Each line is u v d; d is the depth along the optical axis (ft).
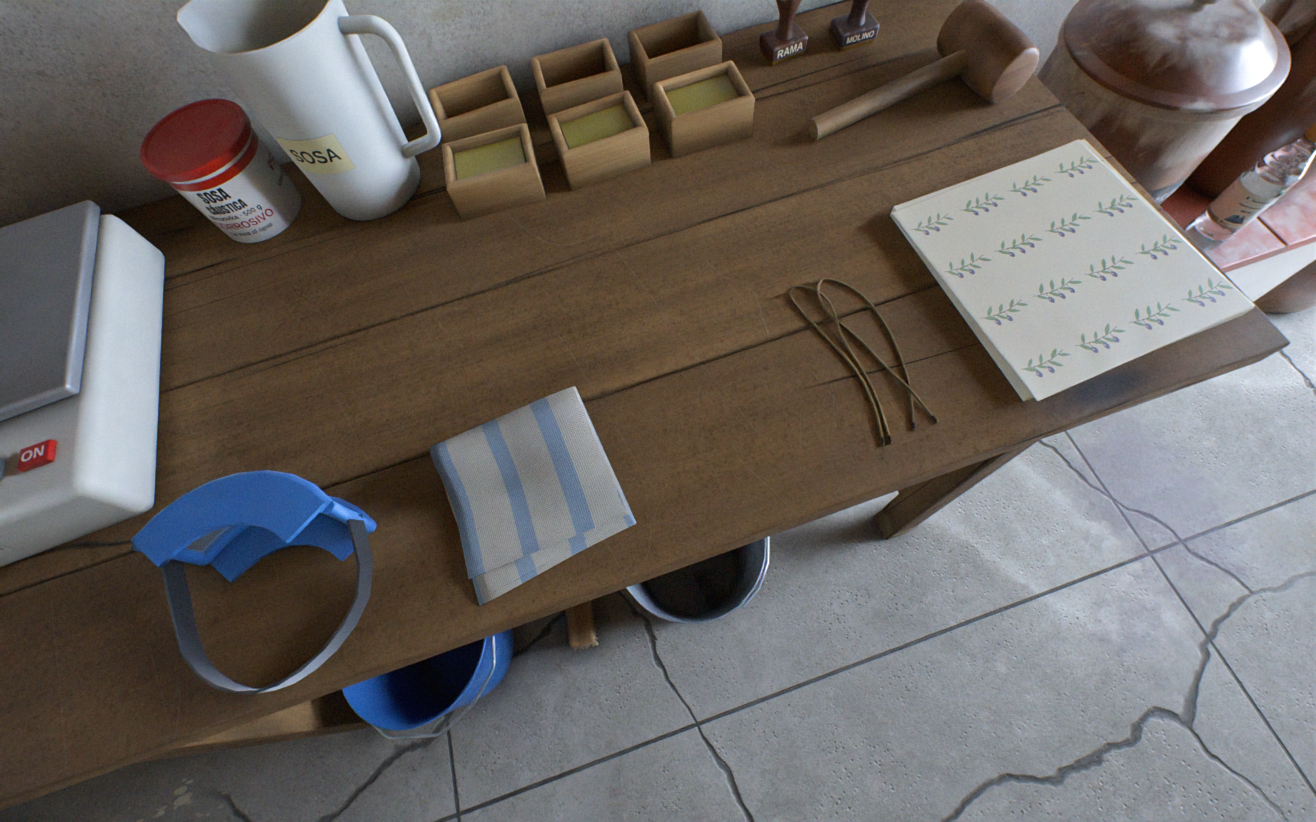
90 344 1.599
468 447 1.530
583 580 1.453
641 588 3.507
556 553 1.469
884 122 2.066
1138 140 2.400
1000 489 4.038
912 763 3.388
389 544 1.535
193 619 1.472
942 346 1.657
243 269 2.008
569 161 1.931
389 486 1.608
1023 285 1.676
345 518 1.410
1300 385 4.188
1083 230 1.742
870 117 2.082
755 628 3.776
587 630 3.704
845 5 2.375
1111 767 3.303
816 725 3.511
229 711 1.387
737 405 1.629
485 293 1.876
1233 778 3.237
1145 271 1.663
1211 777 3.247
